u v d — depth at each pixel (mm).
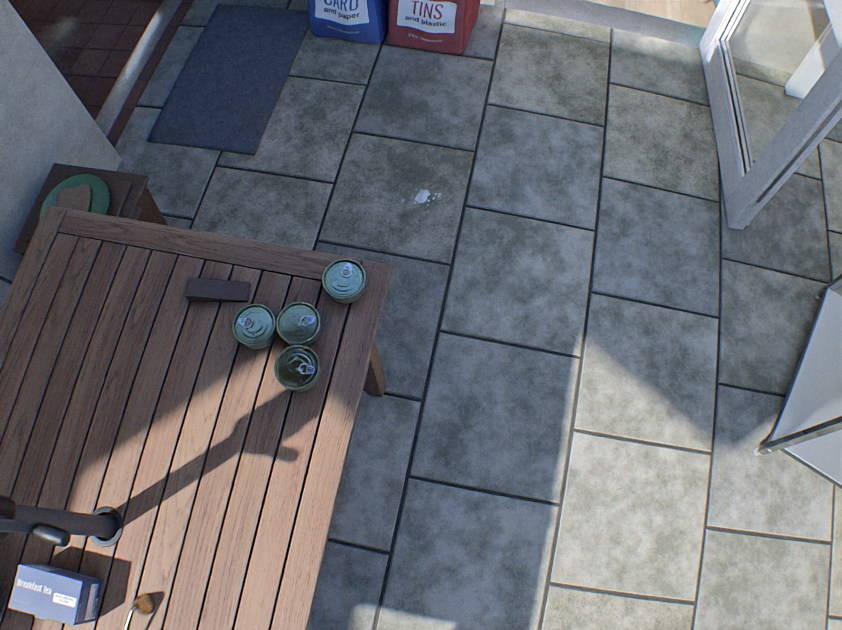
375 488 1740
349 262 1142
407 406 1827
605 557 1674
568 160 2141
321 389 1092
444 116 2202
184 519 1005
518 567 1665
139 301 1147
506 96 2240
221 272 1170
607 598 1632
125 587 959
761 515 1710
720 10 2123
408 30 2230
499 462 1771
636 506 1725
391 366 1869
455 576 1655
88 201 1598
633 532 1699
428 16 2141
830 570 1650
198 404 1078
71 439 1048
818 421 1708
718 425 1811
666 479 1753
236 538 997
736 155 1992
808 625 1588
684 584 1643
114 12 2426
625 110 2230
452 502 1729
